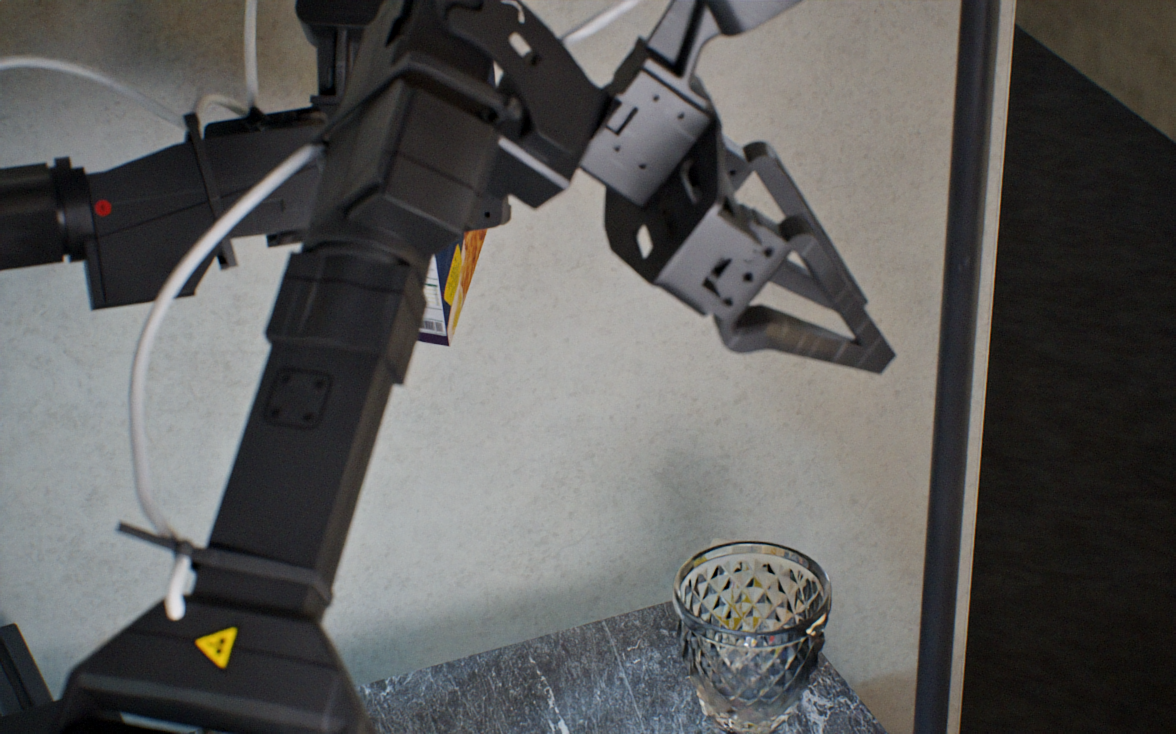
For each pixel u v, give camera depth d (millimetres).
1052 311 3555
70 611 1591
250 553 819
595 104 912
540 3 1504
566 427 1667
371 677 1709
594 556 1731
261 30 1445
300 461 832
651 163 934
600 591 1748
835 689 1521
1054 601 2969
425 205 843
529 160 908
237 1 1431
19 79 1405
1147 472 3201
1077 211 3813
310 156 906
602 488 1704
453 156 854
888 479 1798
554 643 1564
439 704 1514
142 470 842
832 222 1667
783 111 1608
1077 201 3841
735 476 1743
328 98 1164
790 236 912
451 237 851
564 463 1681
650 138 930
